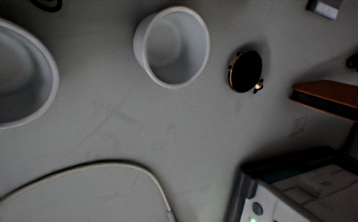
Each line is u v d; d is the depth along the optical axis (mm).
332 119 395
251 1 225
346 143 446
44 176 182
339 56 337
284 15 254
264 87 279
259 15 236
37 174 179
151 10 179
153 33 183
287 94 308
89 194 208
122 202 230
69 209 203
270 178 306
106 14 164
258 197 295
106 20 166
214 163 281
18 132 163
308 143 384
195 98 231
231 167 302
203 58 184
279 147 344
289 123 335
